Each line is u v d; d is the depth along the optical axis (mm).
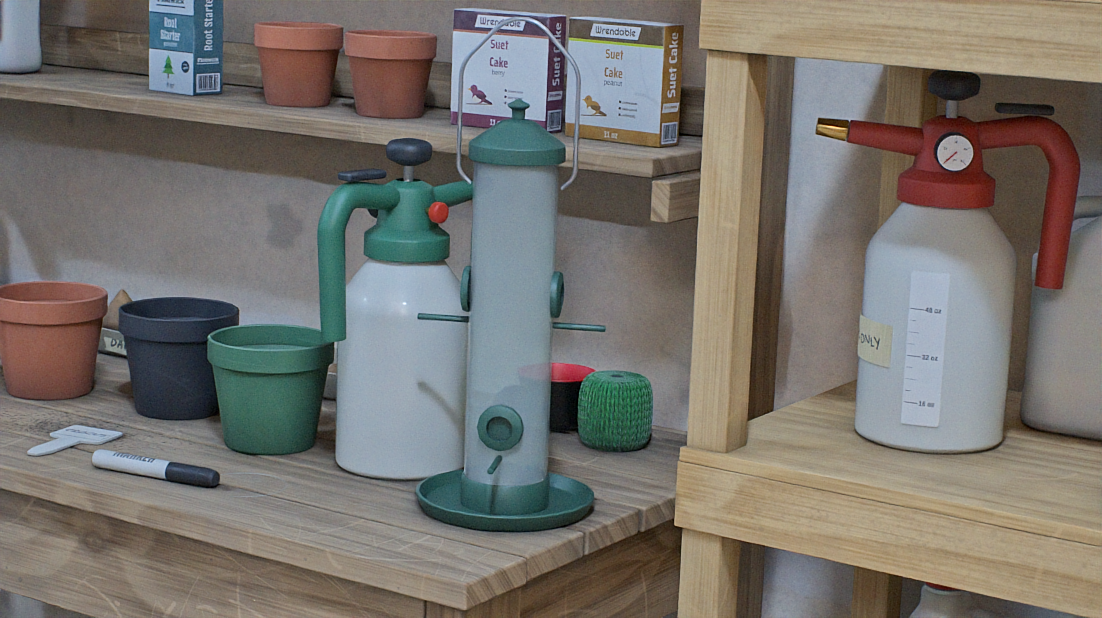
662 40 2065
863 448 1819
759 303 2140
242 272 2628
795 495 1745
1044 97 2036
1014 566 1648
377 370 2006
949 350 1786
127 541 1982
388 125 2185
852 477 1727
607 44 2105
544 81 2147
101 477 2004
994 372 1807
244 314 2636
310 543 1832
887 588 2113
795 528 1750
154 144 2678
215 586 1928
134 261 2726
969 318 1783
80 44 2652
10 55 2545
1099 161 2015
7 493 2064
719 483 1784
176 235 2680
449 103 2355
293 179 2562
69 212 2778
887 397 1813
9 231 2845
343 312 1980
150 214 2699
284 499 1964
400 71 2231
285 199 2573
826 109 2163
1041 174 2048
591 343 2360
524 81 2160
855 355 2184
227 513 1907
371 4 2461
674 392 2310
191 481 1983
